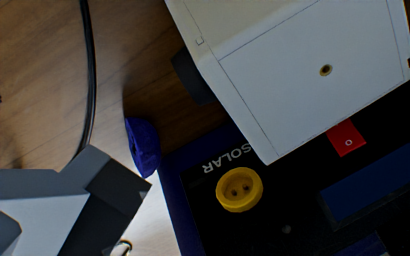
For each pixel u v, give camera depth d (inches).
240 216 13.68
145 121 14.83
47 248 2.83
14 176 2.45
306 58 10.26
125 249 20.51
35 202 2.42
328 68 10.74
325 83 10.97
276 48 9.84
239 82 10.22
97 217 2.85
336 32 9.97
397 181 12.11
